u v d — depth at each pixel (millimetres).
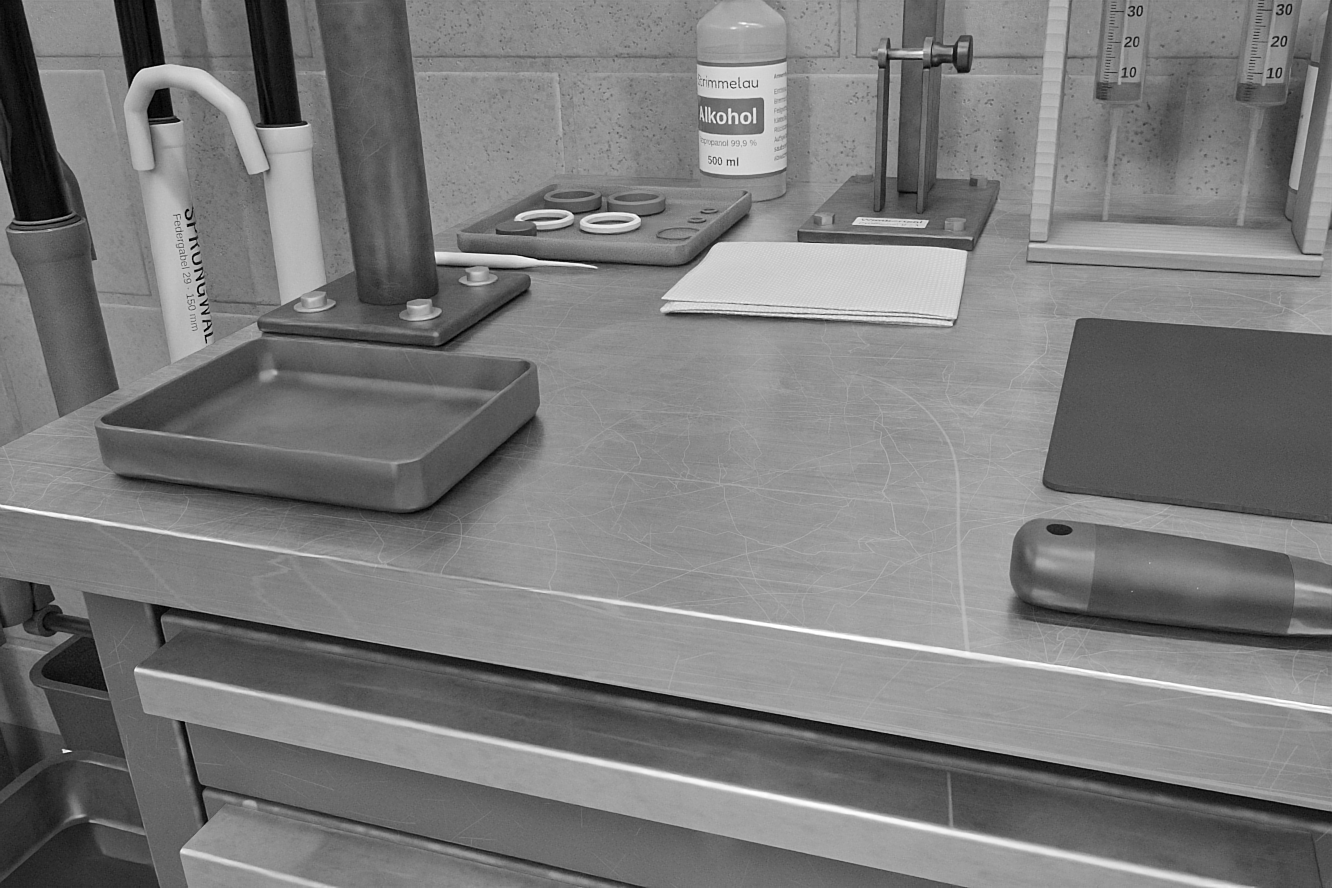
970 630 387
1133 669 364
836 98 993
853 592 411
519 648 434
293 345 605
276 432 551
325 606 458
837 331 663
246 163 1058
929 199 904
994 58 943
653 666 417
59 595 1560
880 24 959
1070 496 471
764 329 670
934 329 660
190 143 1221
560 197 959
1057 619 391
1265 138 902
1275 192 913
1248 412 532
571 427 552
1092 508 461
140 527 476
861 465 503
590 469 509
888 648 383
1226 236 770
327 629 462
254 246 1244
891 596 407
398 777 548
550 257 819
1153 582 373
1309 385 558
